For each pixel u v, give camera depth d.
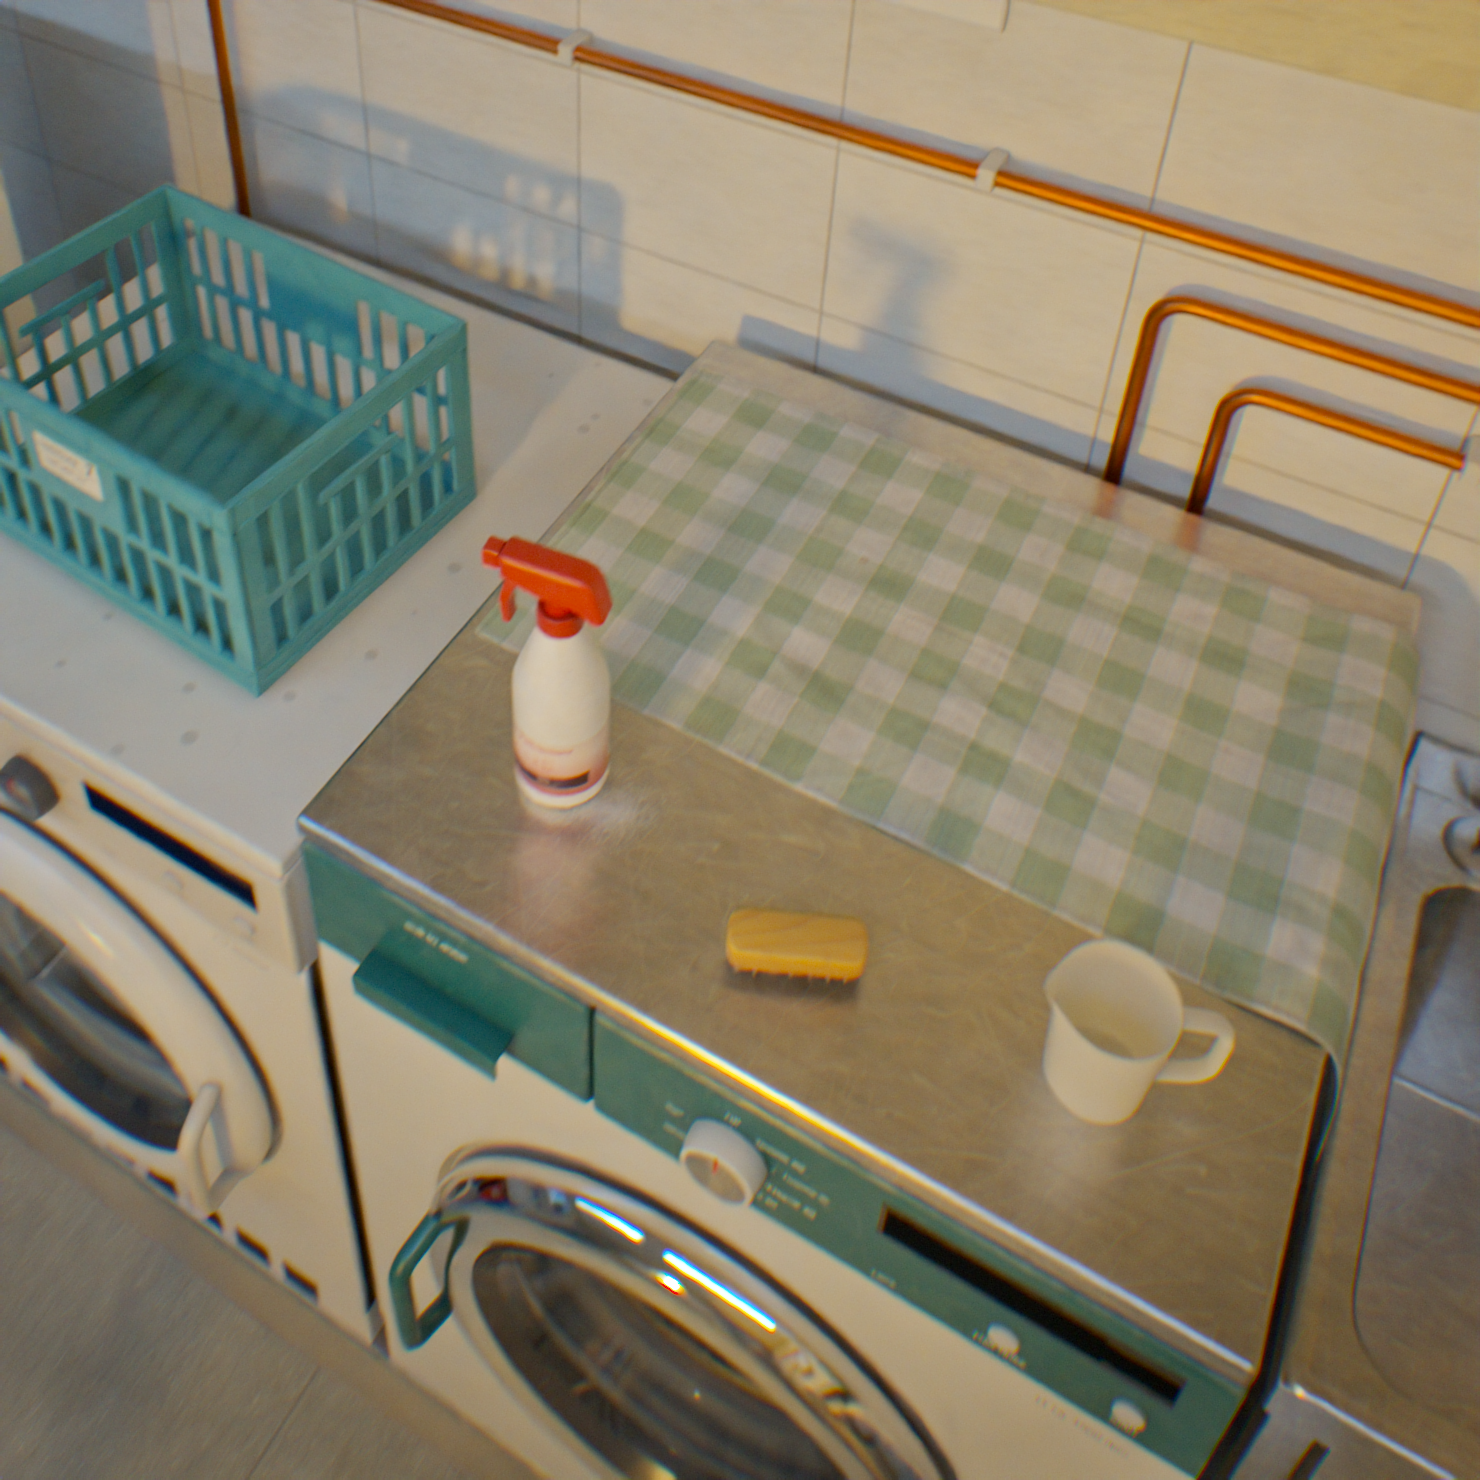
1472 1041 1.524
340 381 1.688
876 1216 0.997
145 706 1.331
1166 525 1.419
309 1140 1.486
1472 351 1.299
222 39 1.862
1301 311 1.360
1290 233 1.330
